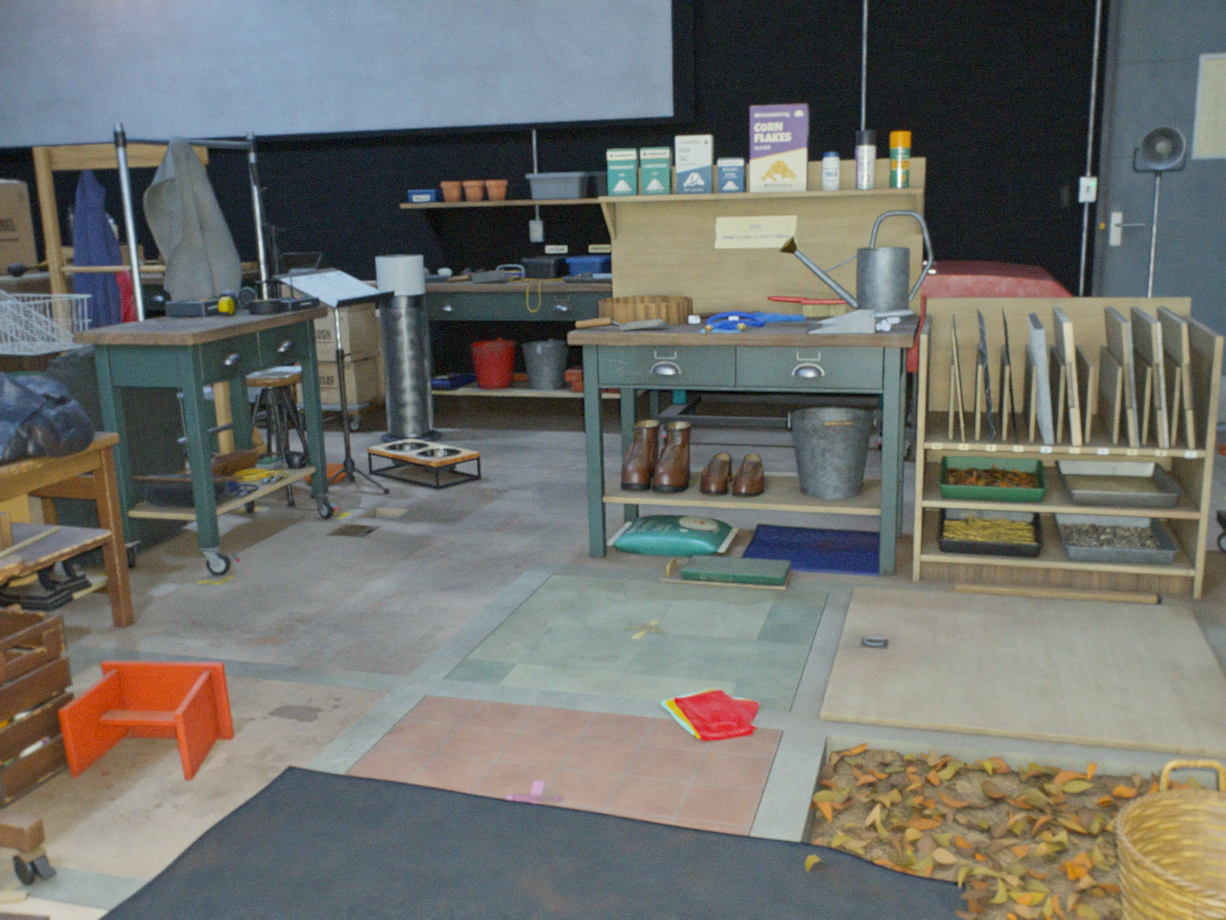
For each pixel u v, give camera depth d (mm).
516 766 2680
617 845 2332
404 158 6865
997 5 5828
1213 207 5845
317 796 2557
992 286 5193
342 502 5048
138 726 2864
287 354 4471
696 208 4329
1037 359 3625
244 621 3653
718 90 6289
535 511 4817
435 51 6640
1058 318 3745
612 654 3310
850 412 4176
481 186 6614
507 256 6825
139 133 7275
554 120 6540
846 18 6034
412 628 3553
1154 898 1833
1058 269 6022
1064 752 2671
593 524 4156
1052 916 2129
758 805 2482
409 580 3998
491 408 7067
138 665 2813
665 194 4246
